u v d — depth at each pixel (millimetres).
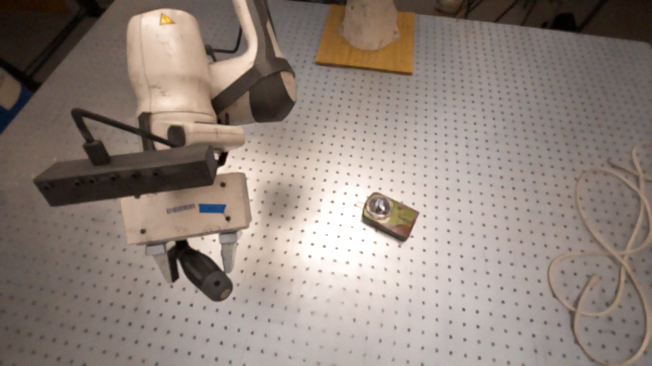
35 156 654
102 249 556
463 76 780
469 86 763
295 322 500
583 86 767
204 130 269
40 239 564
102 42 840
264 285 528
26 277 530
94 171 202
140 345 481
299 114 714
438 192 617
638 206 604
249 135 684
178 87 300
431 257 553
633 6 2412
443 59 810
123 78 771
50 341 481
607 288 527
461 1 1946
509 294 522
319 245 563
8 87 1557
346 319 502
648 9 2397
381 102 734
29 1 2216
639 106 736
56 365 465
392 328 496
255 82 357
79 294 517
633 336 489
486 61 808
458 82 769
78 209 594
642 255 555
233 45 833
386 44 814
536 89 760
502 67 798
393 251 558
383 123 703
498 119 711
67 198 207
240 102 373
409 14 888
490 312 510
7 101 1551
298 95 743
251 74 356
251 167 643
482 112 721
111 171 203
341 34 834
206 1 934
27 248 555
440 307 512
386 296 520
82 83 762
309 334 491
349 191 617
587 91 761
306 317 503
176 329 493
